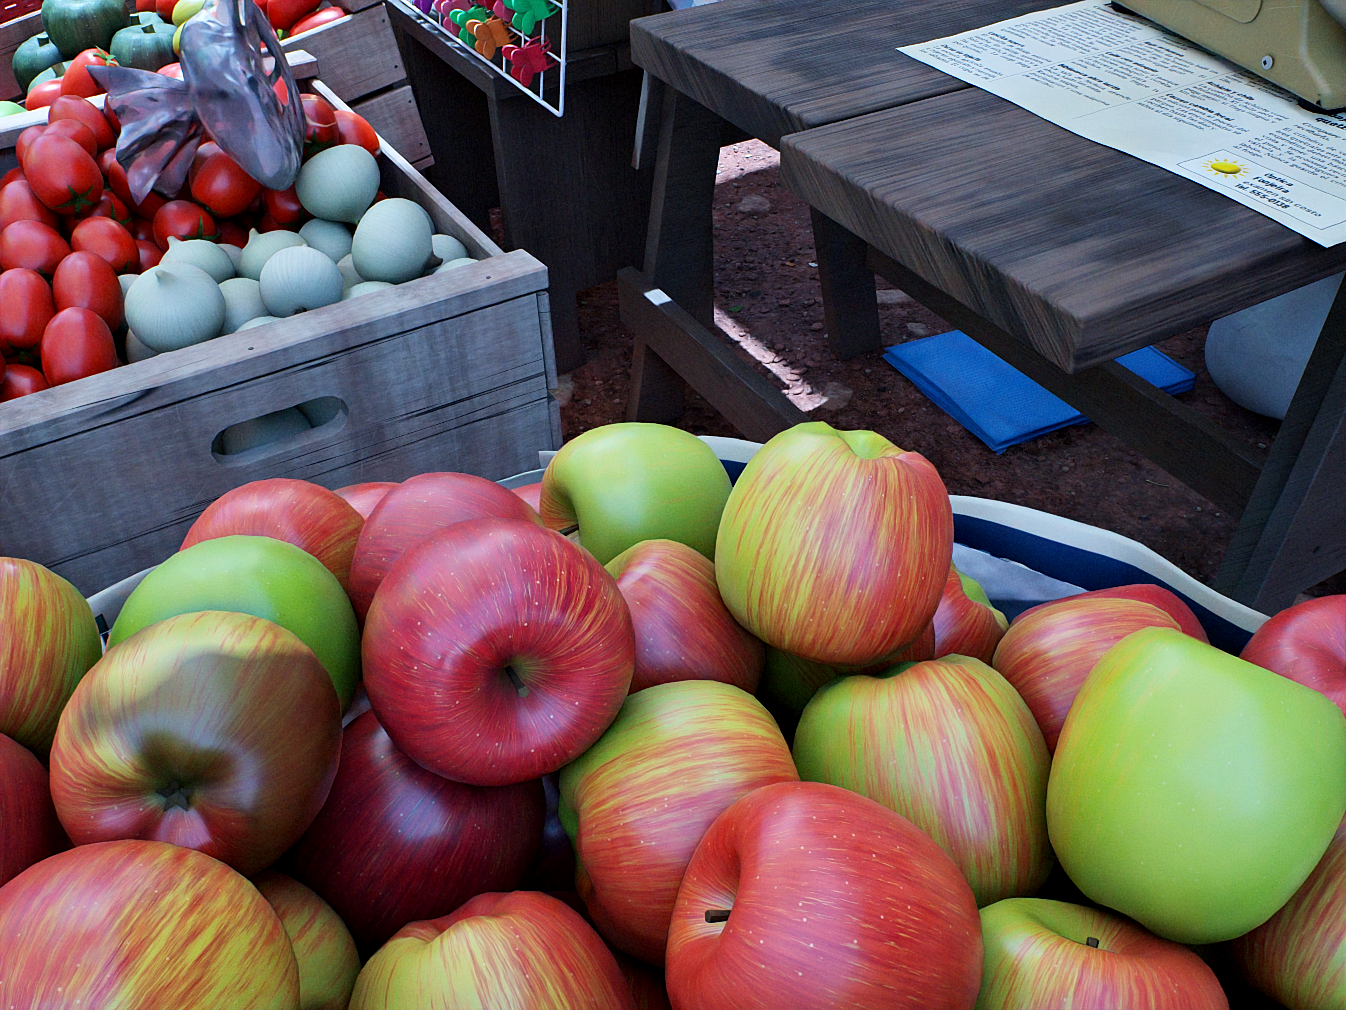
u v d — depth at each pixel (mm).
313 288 982
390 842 364
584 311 1897
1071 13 755
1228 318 1613
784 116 656
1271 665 429
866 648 389
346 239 1119
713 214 2137
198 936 263
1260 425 1614
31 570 369
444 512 410
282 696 320
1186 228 536
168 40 1564
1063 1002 302
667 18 771
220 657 318
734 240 2053
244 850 314
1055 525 547
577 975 309
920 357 1724
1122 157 594
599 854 353
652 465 474
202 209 1115
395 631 340
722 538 406
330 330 930
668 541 438
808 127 640
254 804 309
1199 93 652
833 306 1704
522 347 1023
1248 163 584
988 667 392
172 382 886
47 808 330
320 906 346
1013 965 311
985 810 361
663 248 1515
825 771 382
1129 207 553
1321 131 610
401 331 959
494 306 989
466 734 340
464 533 356
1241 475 1237
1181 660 326
